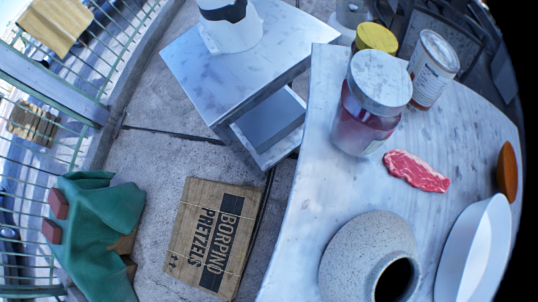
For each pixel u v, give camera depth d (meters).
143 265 1.186
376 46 0.158
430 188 0.152
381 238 0.141
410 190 0.176
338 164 0.237
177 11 1.975
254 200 0.999
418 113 0.189
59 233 0.807
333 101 0.262
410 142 0.190
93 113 1.459
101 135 1.574
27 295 0.889
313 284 0.204
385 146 0.210
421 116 0.186
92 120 1.469
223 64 0.483
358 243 0.160
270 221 0.966
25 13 0.689
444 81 0.111
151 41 1.795
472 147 0.112
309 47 0.396
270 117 0.863
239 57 0.469
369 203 0.203
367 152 0.196
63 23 1.000
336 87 0.265
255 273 0.910
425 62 0.126
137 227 1.279
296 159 1.002
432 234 0.137
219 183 1.115
